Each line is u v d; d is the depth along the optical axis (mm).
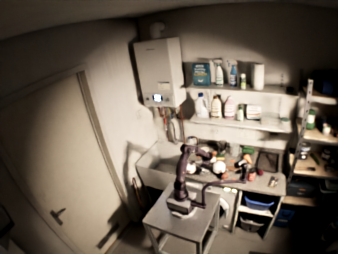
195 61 1860
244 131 1972
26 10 529
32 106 1152
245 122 1737
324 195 1421
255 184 1569
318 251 1378
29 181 1159
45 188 1291
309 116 1317
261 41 1452
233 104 1756
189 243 2005
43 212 1155
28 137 1146
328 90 1050
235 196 1725
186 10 1621
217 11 1497
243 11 1388
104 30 1537
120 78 1841
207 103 1886
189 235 1353
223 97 1910
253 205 1679
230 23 1503
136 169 2265
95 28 1441
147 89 1956
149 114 2388
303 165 1495
